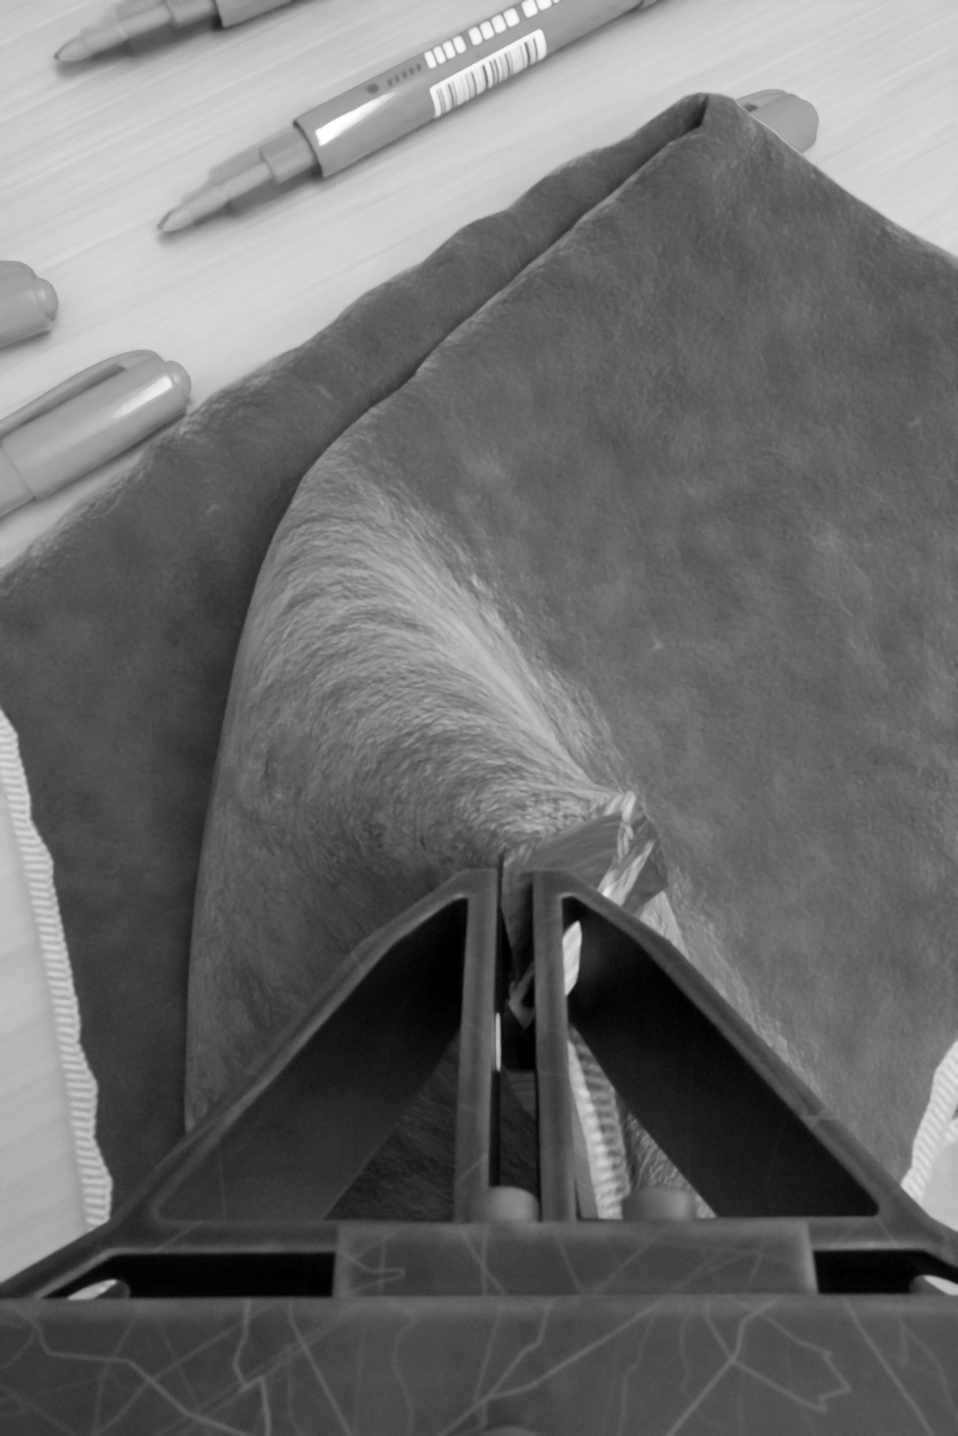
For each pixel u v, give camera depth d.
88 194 0.297
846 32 0.307
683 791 0.263
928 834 0.265
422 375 0.265
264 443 0.264
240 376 0.291
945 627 0.278
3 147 0.299
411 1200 0.224
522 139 0.301
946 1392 0.067
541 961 0.122
